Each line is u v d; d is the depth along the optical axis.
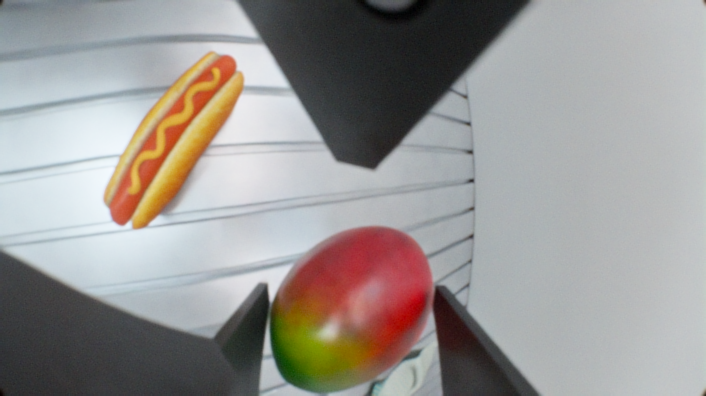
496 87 0.348
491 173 0.388
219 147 0.190
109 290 0.128
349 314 0.067
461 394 0.051
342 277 0.073
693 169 0.093
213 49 0.165
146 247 0.146
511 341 0.351
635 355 0.138
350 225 0.262
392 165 0.293
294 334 0.064
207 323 0.176
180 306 0.162
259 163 0.202
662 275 0.128
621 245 0.190
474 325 0.057
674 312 0.103
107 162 0.129
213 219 0.182
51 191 0.088
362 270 0.076
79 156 0.104
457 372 0.057
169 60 0.143
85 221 0.110
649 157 0.146
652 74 0.118
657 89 0.118
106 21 0.096
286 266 0.222
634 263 0.169
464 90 0.396
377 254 0.082
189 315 0.166
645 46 0.114
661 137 0.127
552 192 0.292
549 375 0.264
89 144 0.110
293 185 0.222
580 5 0.171
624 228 0.187
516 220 0.353
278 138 0.211
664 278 0.124
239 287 0.195
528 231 0.333
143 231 0.144
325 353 0.062
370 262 0.079
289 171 0.219
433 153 0.340
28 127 0.068
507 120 0.344
